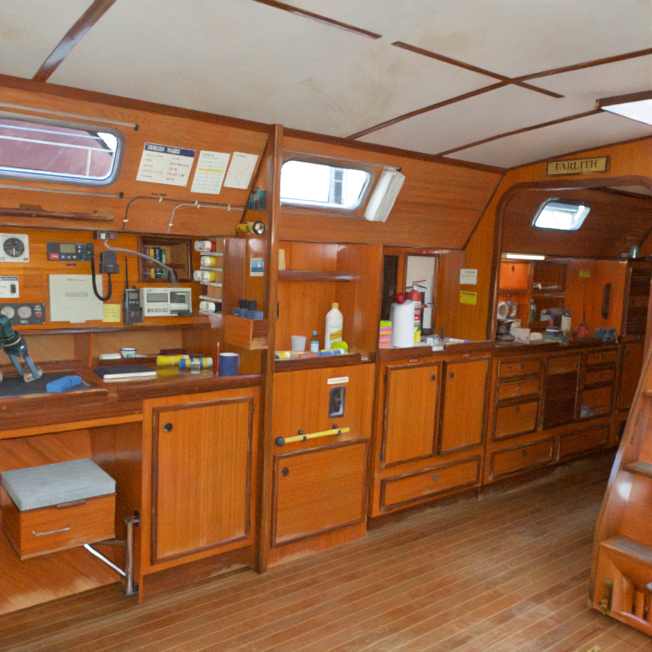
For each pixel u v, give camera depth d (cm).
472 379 346.2
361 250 307.2
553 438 401.8
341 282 320.0
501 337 380.2
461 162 320.8
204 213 261.2
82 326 262.8
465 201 342.8
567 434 411.5
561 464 422.0
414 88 215.2
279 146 250.4
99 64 187.6
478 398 351.4
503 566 288.7
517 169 337.8
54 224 230.8
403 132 268.7
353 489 301.6
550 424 399.3
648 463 258.7
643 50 173.1
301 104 229.0
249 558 278.8
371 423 305.1
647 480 258.4
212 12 156.5
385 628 236.8
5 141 412.9
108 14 156.7
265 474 265.8
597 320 453.4
